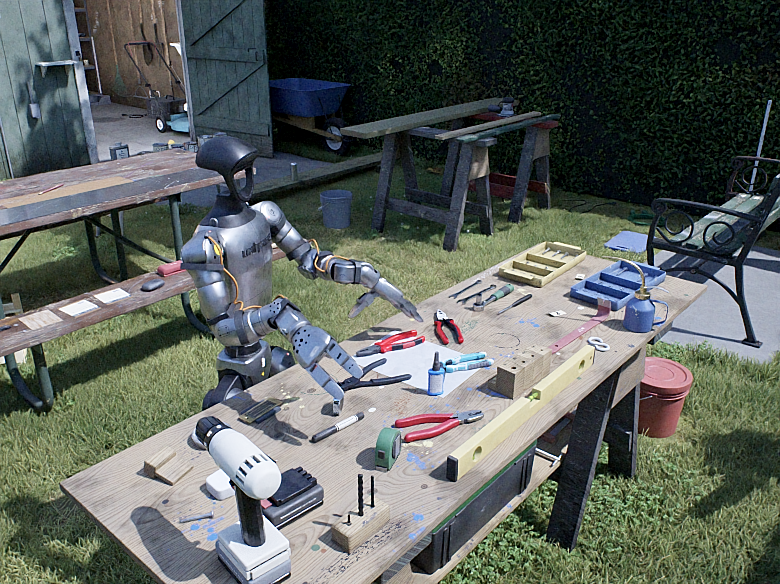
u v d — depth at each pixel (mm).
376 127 4592
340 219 5069
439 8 6266
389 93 6979
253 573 1070
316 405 1598
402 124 4690
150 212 5289
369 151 7229
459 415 1537
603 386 2086
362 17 6880
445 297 2149
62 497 2433
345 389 1643
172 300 3833
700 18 4931
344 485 1343
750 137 4865
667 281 2265
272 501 1234
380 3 6767
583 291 2112
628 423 2356
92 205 3037
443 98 6534
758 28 4672
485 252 4596
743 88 4828
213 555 1179
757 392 3004
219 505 1292
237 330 1530
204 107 7326
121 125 8780
